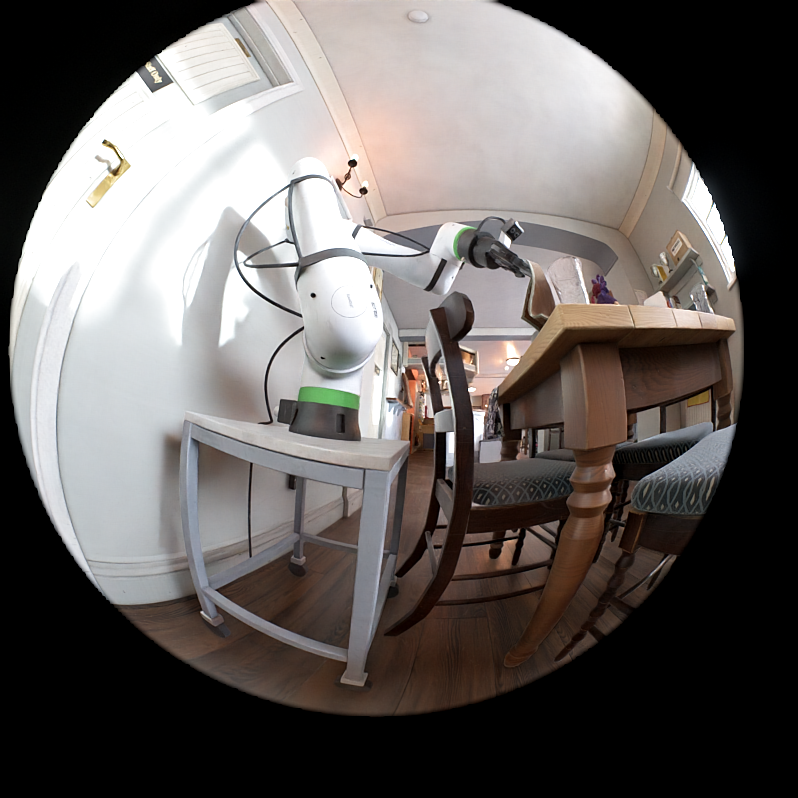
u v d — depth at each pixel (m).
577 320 0.223
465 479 0.395
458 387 0.461
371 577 0.166
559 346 0.277
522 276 0.425
